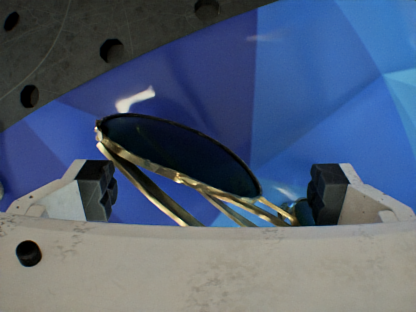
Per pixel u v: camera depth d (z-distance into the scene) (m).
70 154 0.154
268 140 0.156
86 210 0.112
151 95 0.152
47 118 0.152
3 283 0.052
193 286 0.058
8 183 0.154
